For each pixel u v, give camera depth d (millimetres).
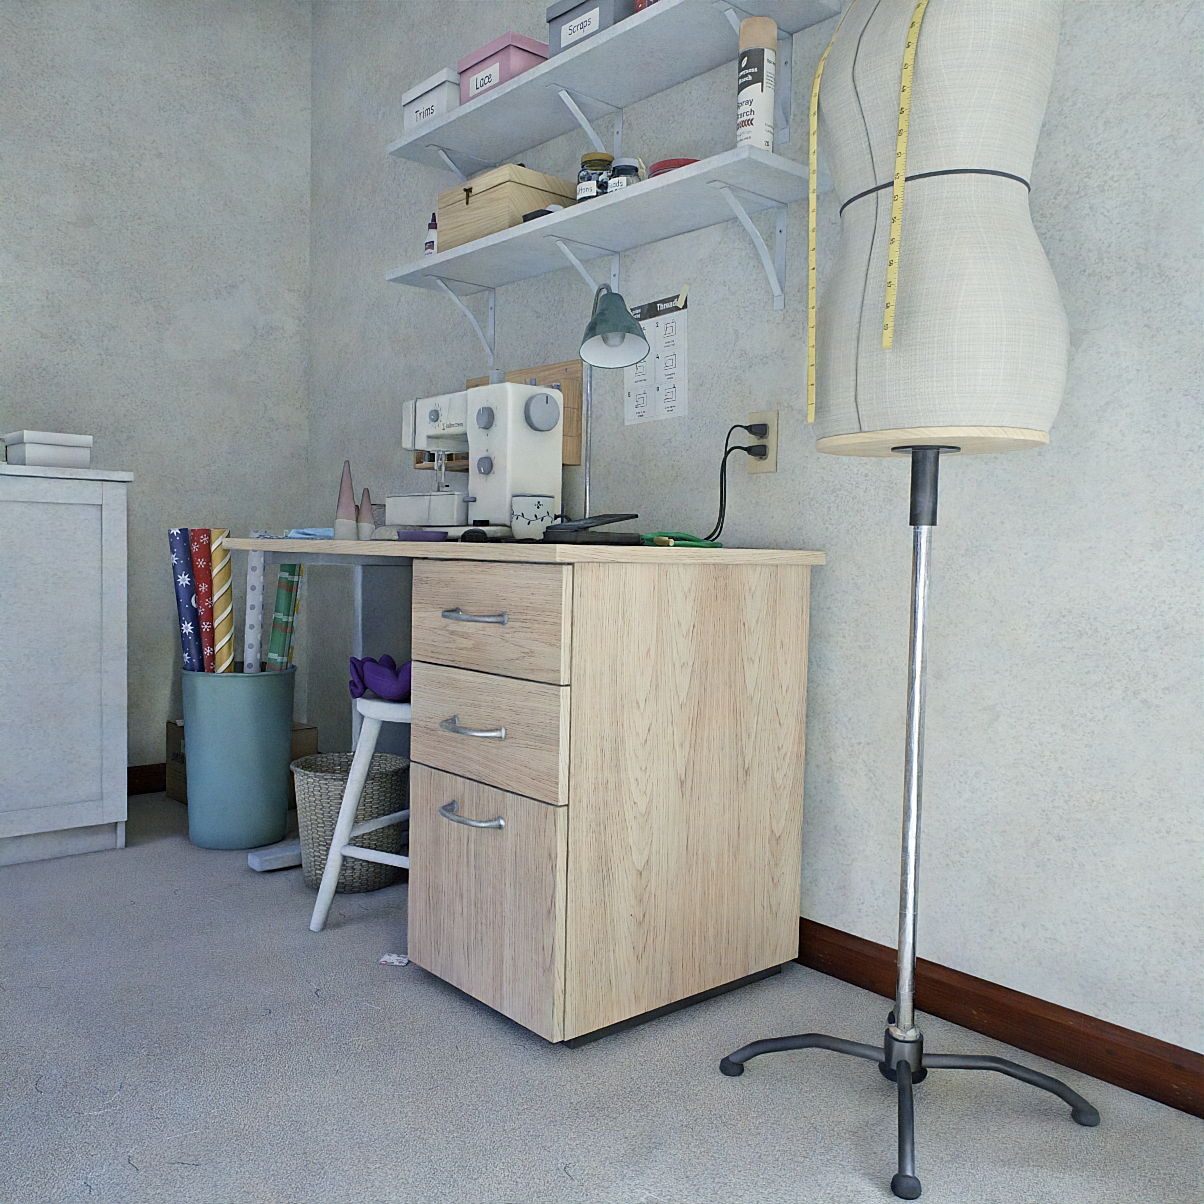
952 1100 1489
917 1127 1417
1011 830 1666
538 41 2289
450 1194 1248
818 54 1916
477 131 2447
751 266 2042
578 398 2414
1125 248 1521
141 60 3066
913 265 1327
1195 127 1449
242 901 2244
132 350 3092
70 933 2042
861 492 1864
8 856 2457
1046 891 1625
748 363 2052
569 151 2443
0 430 2884
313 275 3408
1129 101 1514
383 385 3090
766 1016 1745
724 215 2048
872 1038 1674
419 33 2912
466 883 1727
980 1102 1485
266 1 3290
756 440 2033
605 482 2369
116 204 3043
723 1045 1639
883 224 1374
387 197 3055
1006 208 1322
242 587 3340
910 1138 1302
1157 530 1495
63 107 2942
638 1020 1699
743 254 2057
